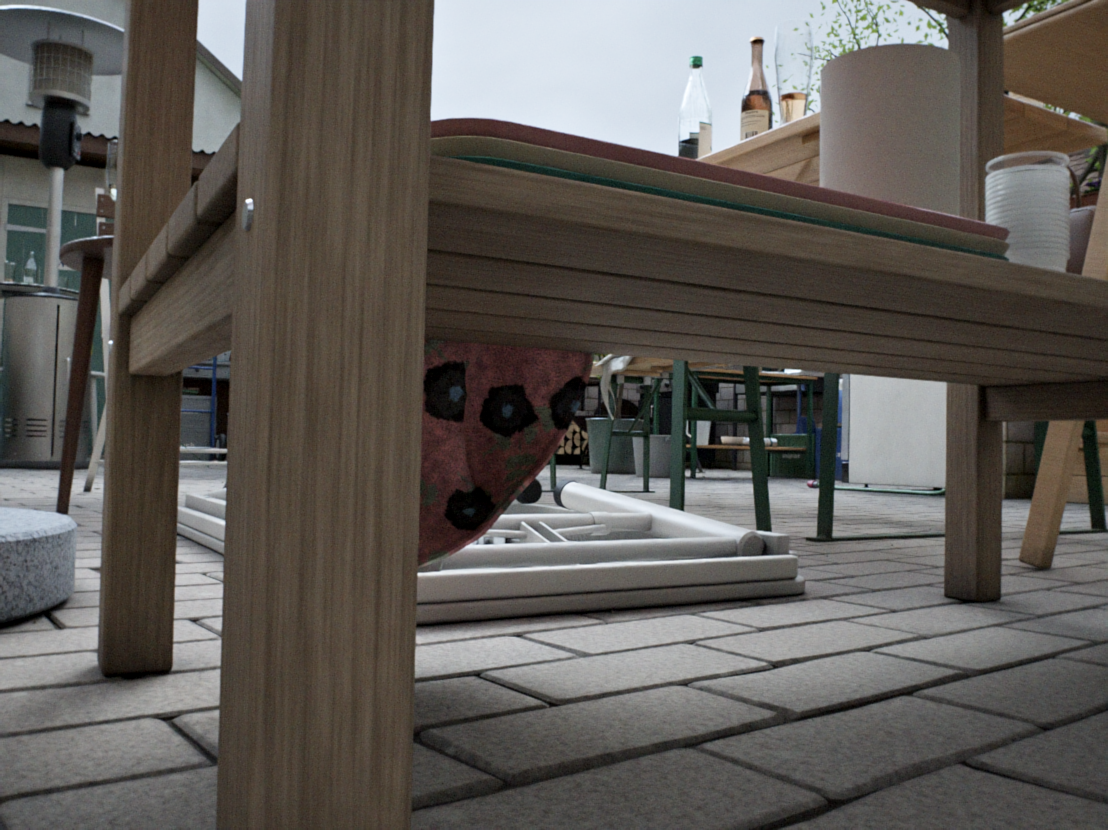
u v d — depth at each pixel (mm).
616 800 406
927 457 3995
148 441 606
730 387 9688
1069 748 492
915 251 412
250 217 245
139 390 604
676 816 390
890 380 4181
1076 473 3464
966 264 428
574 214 329
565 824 379
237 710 239
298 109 234
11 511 961
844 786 430
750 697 585
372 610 241
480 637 758
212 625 774
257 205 241
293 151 234
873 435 4253
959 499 1012
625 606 900
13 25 4600
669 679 627
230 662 249
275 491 230
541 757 462
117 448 597
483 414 750
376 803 241
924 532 1934
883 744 495
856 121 756
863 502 3166
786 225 376
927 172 740
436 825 375
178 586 980
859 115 755
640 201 343
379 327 244
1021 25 1362
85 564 1123
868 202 474
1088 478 2057
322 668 235
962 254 427
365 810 239
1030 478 3750
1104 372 810
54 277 4616
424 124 251
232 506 253
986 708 571
